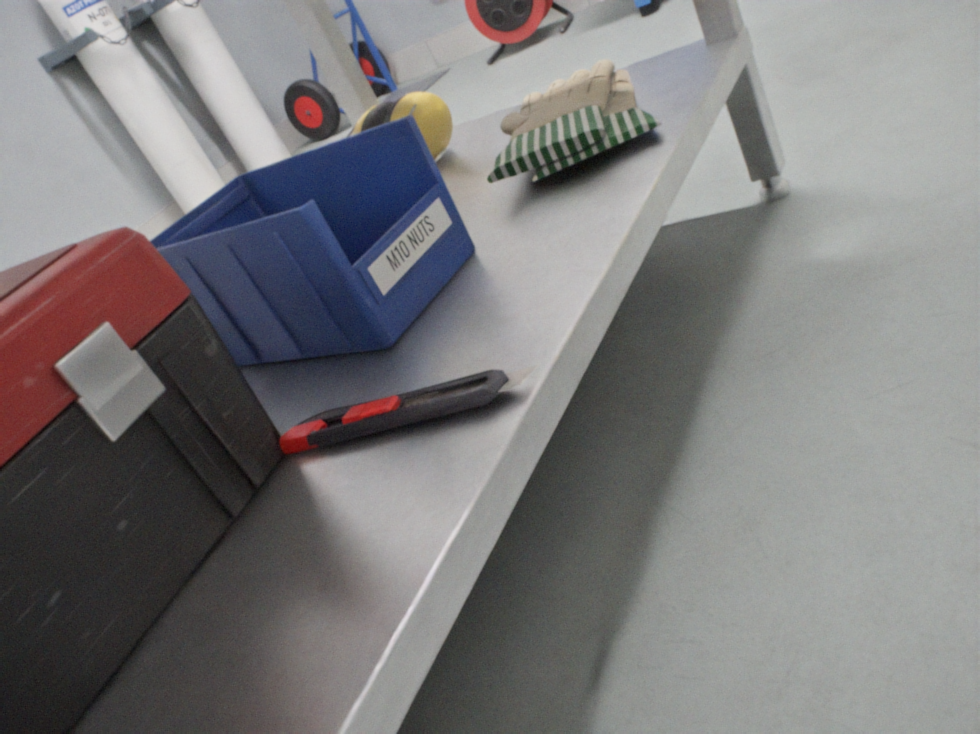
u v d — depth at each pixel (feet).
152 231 7.826
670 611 1.896
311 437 1.798
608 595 2.017
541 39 8.224
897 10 4.405
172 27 7.755
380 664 1.202
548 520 2.339
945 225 2.636
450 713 1.941
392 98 9.209
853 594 1.724
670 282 3.127
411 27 9.443
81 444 1.454
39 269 1.568
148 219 7.831
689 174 3.873
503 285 2.092
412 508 1.479
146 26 8.037
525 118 2.873
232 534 1.688
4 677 1.306
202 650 1.416
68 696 1.389
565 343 1.725
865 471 1.973
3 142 6.830
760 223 3.187
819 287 2.669
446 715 1.941
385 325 2.065
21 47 7.034
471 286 2.178
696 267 3.132
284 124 9.308
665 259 3.295
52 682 1.369
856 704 1.537
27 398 1.387
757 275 2.894
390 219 2.456
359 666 1.215
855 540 1.829
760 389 2.389
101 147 7.524
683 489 2.198
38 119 7.086
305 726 1.166
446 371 1.850
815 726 1.538
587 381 2.830
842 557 1.808
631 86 2.884
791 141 3.665
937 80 3.508
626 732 1.700
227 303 2.267
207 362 1.703
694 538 2.042
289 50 9.521
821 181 3.242
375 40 9.732
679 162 2.345
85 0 6.918
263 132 8.317
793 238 2.988
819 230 2.952
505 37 8.090
